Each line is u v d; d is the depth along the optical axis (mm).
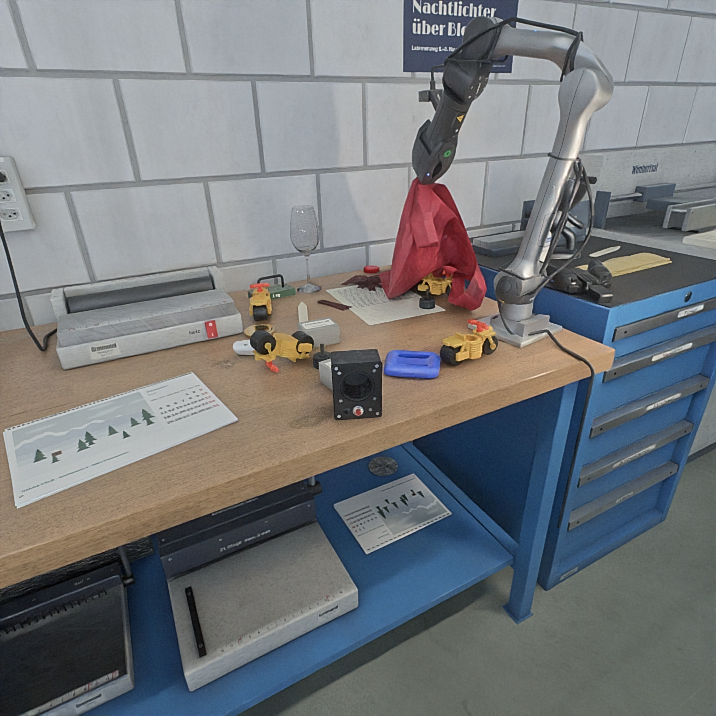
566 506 1250
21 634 1054
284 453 665
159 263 1246
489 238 1448
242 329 1058
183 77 1118
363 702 1146
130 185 1152
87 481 623
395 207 1515
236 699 967
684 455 1493
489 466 1504
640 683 1170
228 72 1152
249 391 826
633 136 1904
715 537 1567
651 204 1778
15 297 1131
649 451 1361
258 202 1306
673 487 1555
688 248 1464
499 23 829
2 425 750
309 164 1332
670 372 1293
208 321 1008
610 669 1201
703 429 1784
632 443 1354
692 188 1908
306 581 1132
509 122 1595
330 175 1372
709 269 1228
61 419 753
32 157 1039
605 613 1336
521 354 929
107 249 1177
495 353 936
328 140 1331
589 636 1278
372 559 1268
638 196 1769
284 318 1139
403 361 878
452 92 958
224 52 1132
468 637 1283
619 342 1114
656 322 1105
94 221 1141
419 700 1147
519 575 1262
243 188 1273
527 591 1270
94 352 928
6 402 814
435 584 1195
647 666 1205
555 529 1302
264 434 708
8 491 610
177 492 599
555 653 1239
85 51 1013
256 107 1217
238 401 796
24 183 1050
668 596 1379
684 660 1216
